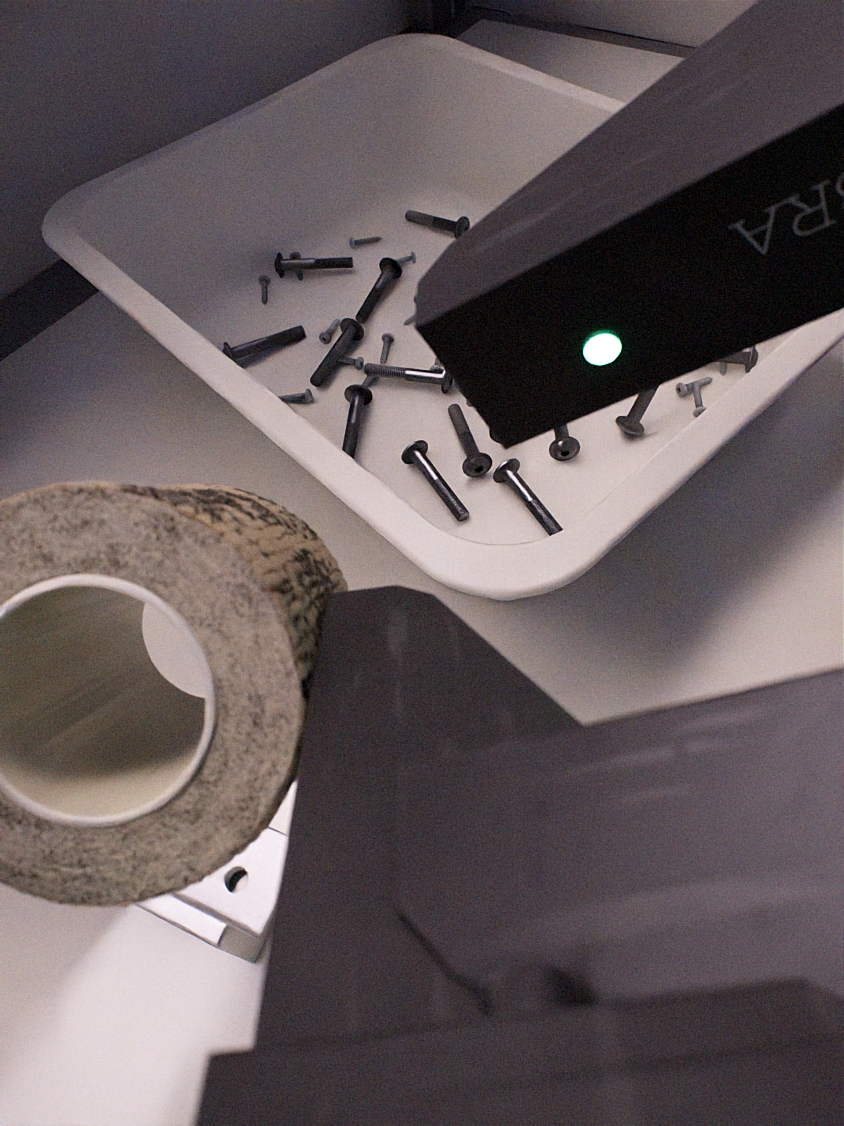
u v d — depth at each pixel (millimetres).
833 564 317
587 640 307
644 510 245
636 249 86
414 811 56
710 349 96
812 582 313
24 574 84
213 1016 243
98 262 356
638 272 88
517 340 96
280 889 57
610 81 573
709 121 84
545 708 75
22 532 83
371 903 55
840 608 305
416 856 54
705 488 345
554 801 51
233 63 544
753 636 301
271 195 451
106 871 86
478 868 51
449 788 56
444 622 95
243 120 426
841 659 292
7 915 267
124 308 336
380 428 384
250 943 241
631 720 51
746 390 271
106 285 345
